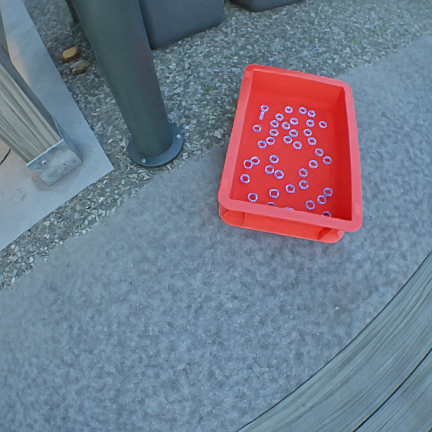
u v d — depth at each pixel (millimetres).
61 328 580
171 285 611
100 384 531
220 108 792
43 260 644
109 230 666
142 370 543
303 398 504
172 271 622
